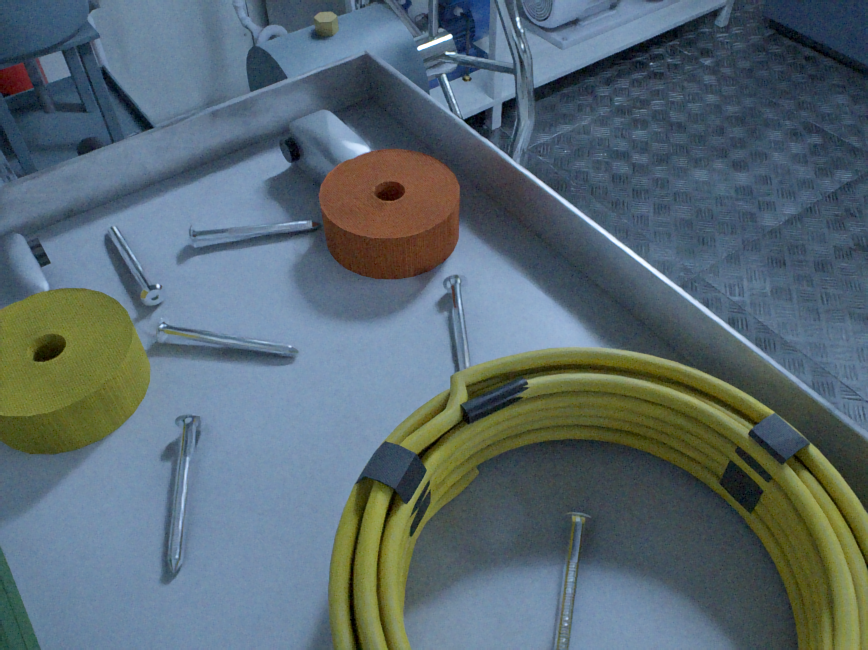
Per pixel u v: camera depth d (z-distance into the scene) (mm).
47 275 531
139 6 2307
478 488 420
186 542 402
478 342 486
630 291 490
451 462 390
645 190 2442
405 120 631
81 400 419
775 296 2141
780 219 2345
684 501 413
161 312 507
